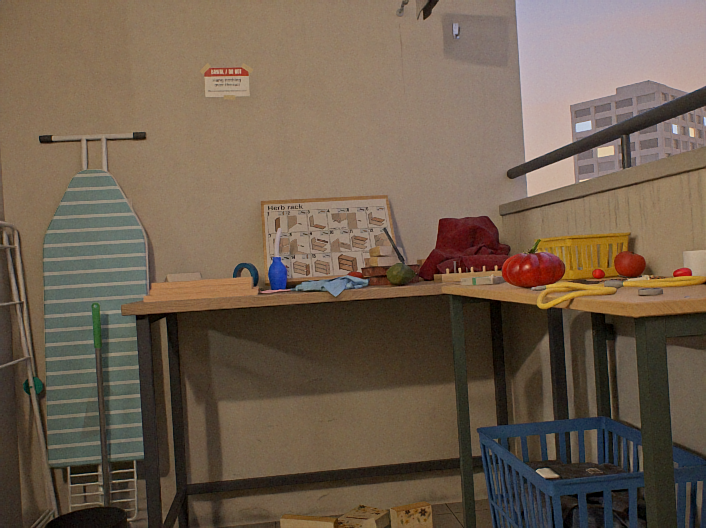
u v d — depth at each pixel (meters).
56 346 2.173
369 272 2.083
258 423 2.374
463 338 1.664
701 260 1.257
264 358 2.379
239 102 2.378
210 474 2.353
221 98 2.371
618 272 1.507
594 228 1.796
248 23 2.385
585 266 1.552
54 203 2.299
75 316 2.191
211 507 2.352
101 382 2.113
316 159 2.409
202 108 2.362
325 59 2.417
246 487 2.301
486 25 2.491
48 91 2.300
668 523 0.809
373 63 2.438
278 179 2.392
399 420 2.436
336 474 2.339
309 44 2.410
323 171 2.412
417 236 2.451
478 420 2.471
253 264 2.378
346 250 2.276
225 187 2.369
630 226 1.617
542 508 1.331
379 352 2.429
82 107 2.313
